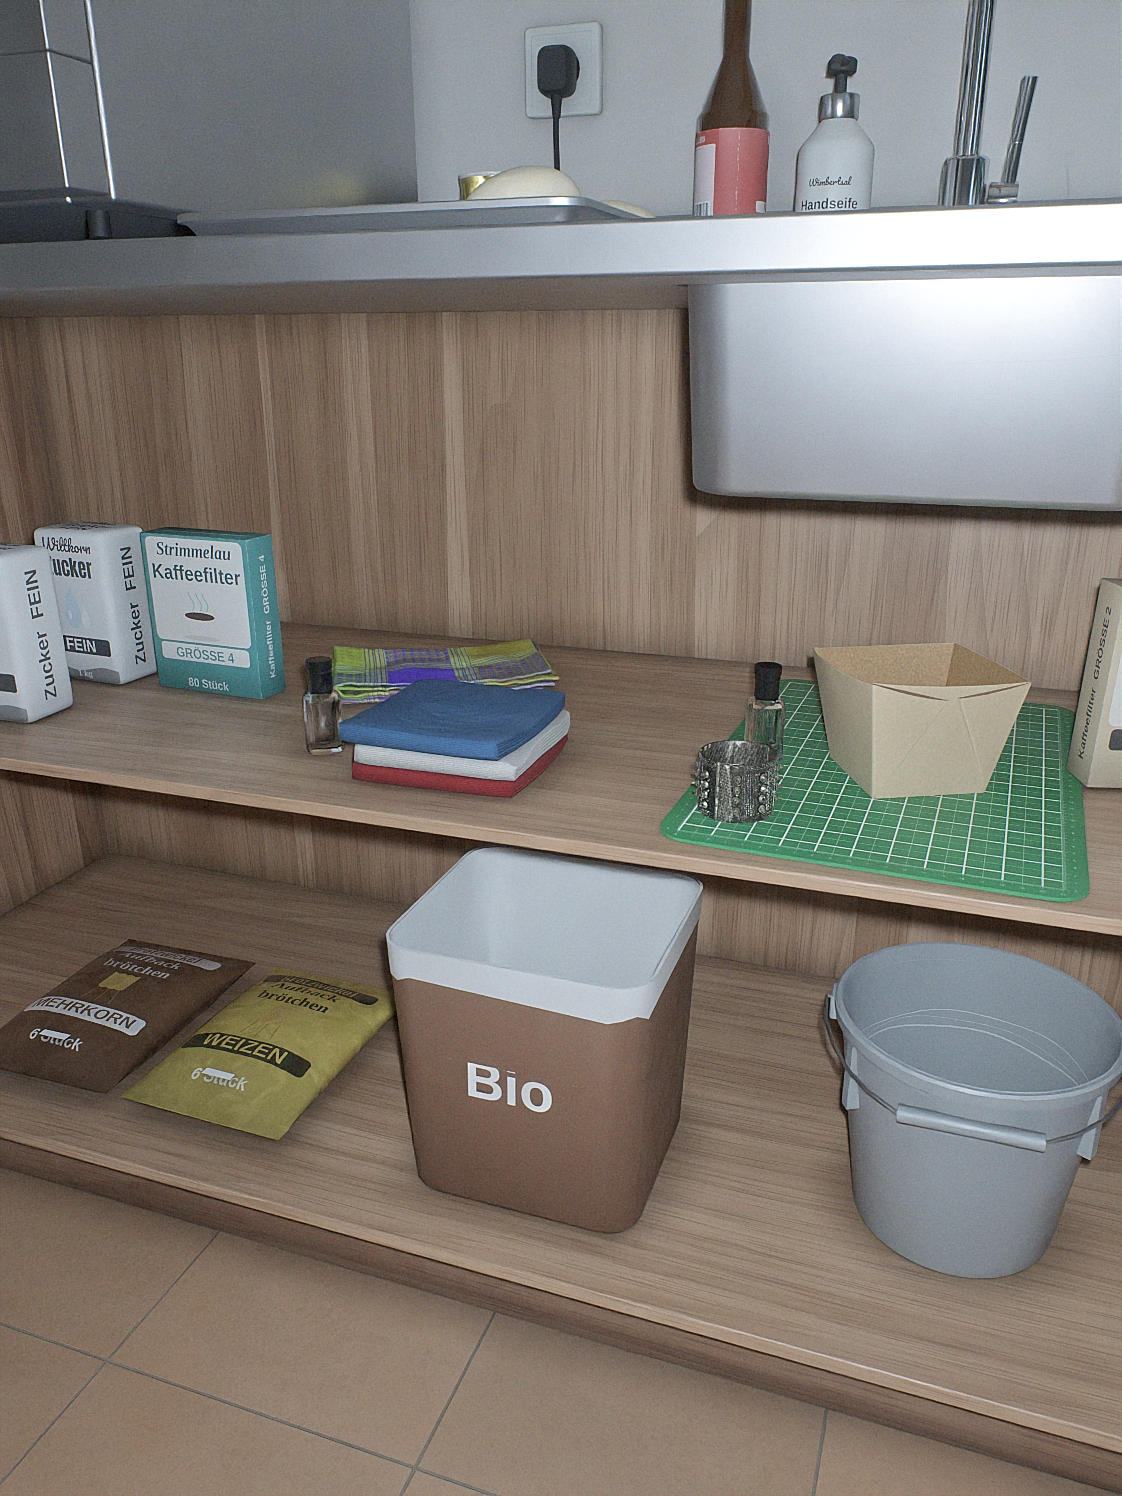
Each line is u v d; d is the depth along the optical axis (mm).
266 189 957
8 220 909
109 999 1252
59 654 1108
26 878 1583
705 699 1158
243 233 756
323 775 956
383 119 1121
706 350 736
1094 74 1016
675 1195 1034
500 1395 945
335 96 1038
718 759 891
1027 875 767
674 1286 934
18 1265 1080
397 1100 1165
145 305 1061
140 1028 1216
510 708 965
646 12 1121
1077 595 1153
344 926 1514
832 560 1225
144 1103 1127
